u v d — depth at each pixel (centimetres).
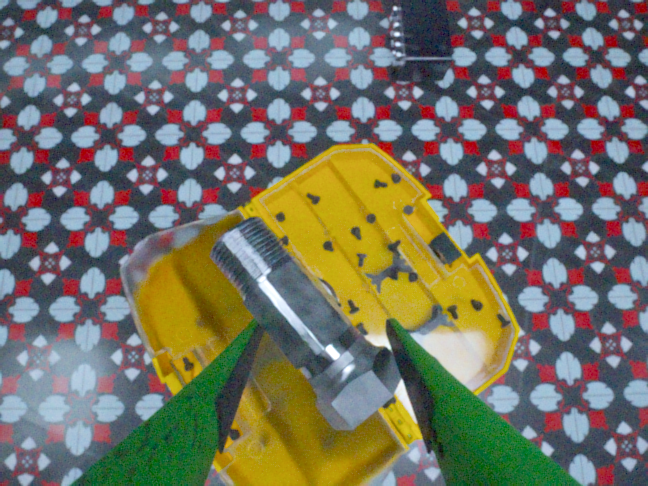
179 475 7.1
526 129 45.9
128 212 43.3
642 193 44.2
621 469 37.8
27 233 42.7
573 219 43.5
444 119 46.1
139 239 42.7
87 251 42.3
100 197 43.7
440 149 45.2
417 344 13.0
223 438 9.7
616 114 46.4
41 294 41.3
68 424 38.5
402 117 46.1
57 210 43.3
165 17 49.0
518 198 44.0
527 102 46.7
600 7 49.8
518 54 48.1
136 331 40.5
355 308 37.4
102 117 45.9
